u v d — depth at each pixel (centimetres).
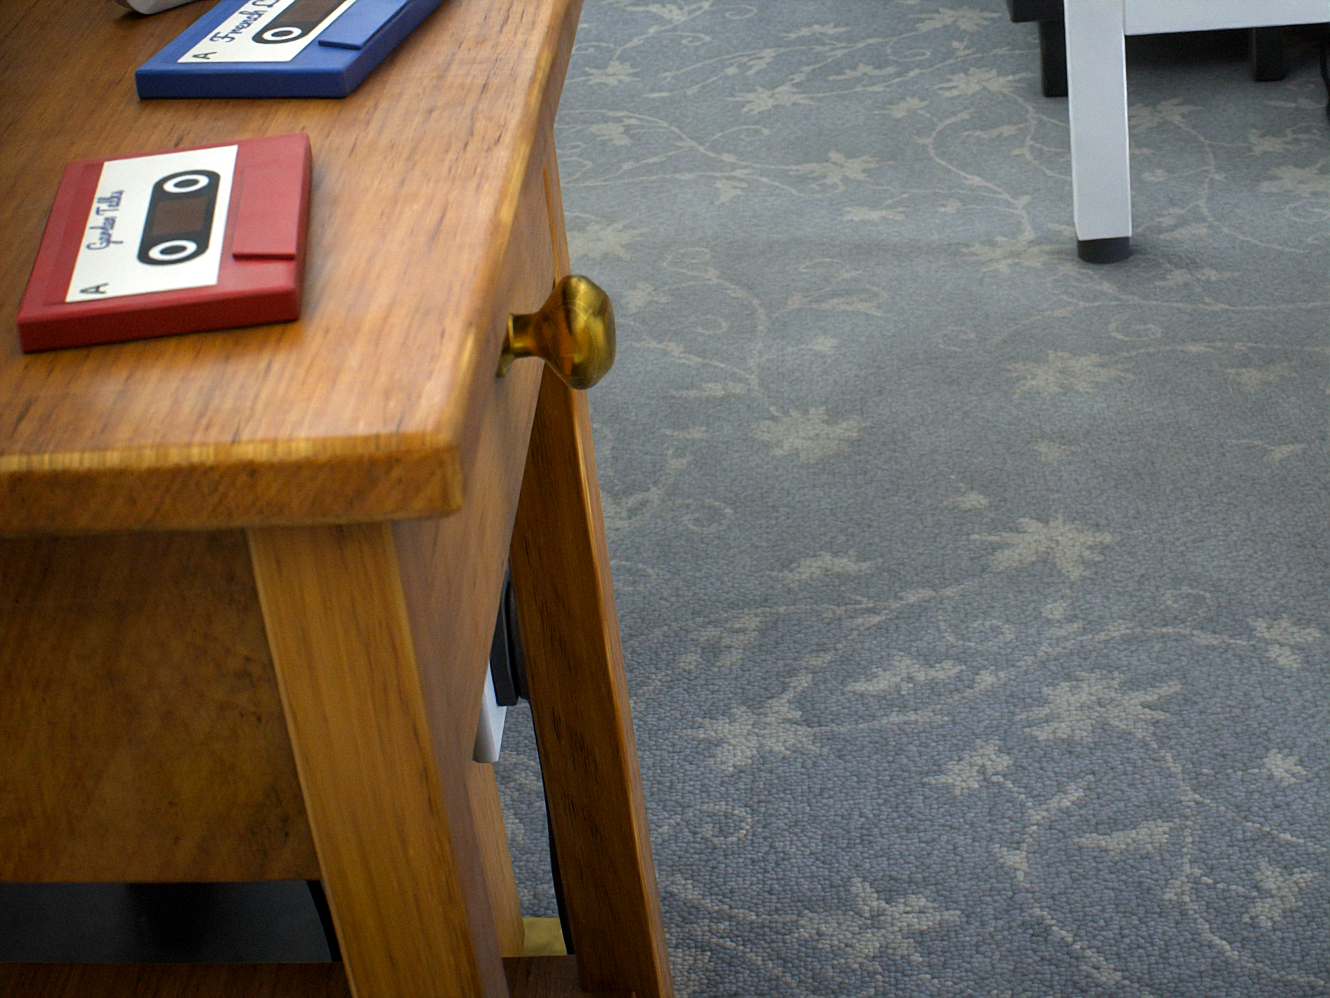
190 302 55.9
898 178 217.8
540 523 89.4
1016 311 192.3
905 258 202.4
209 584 54.4
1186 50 243.0
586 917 95.5
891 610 154.2
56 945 122.2
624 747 93.0
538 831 134.4
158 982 97.5
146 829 56.7
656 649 151.3
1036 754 139.1
